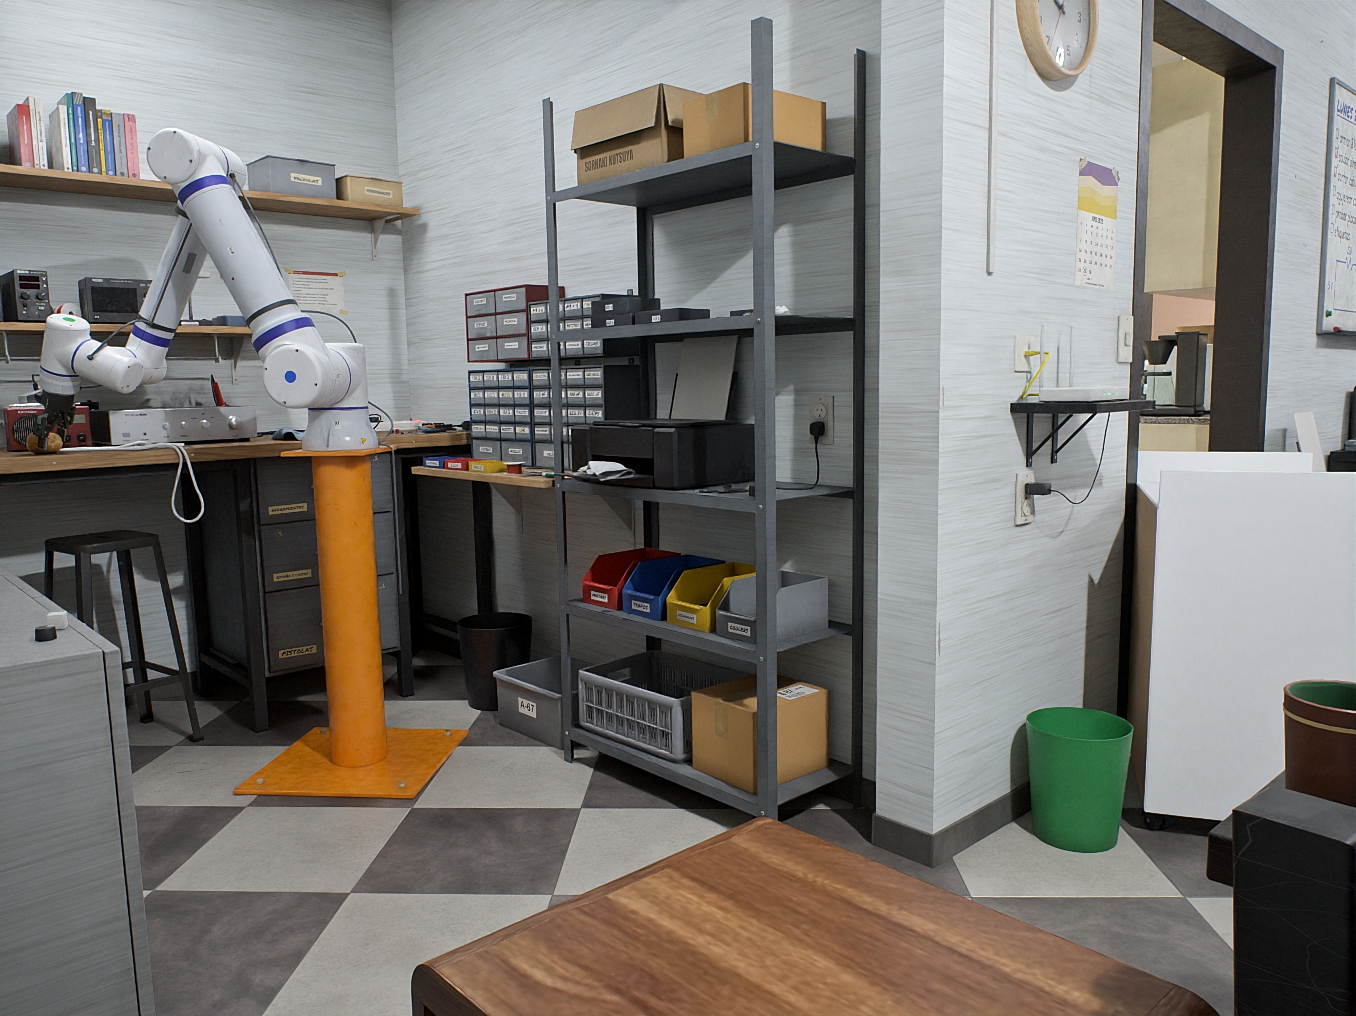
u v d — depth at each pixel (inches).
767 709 88.09
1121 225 100.46
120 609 133.23
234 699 136.69
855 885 36.15
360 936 76.91
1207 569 86.39
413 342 156.37
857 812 97.45
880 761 89.29
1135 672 102.34
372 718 110.39
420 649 160.33
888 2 80.96
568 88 121.82
